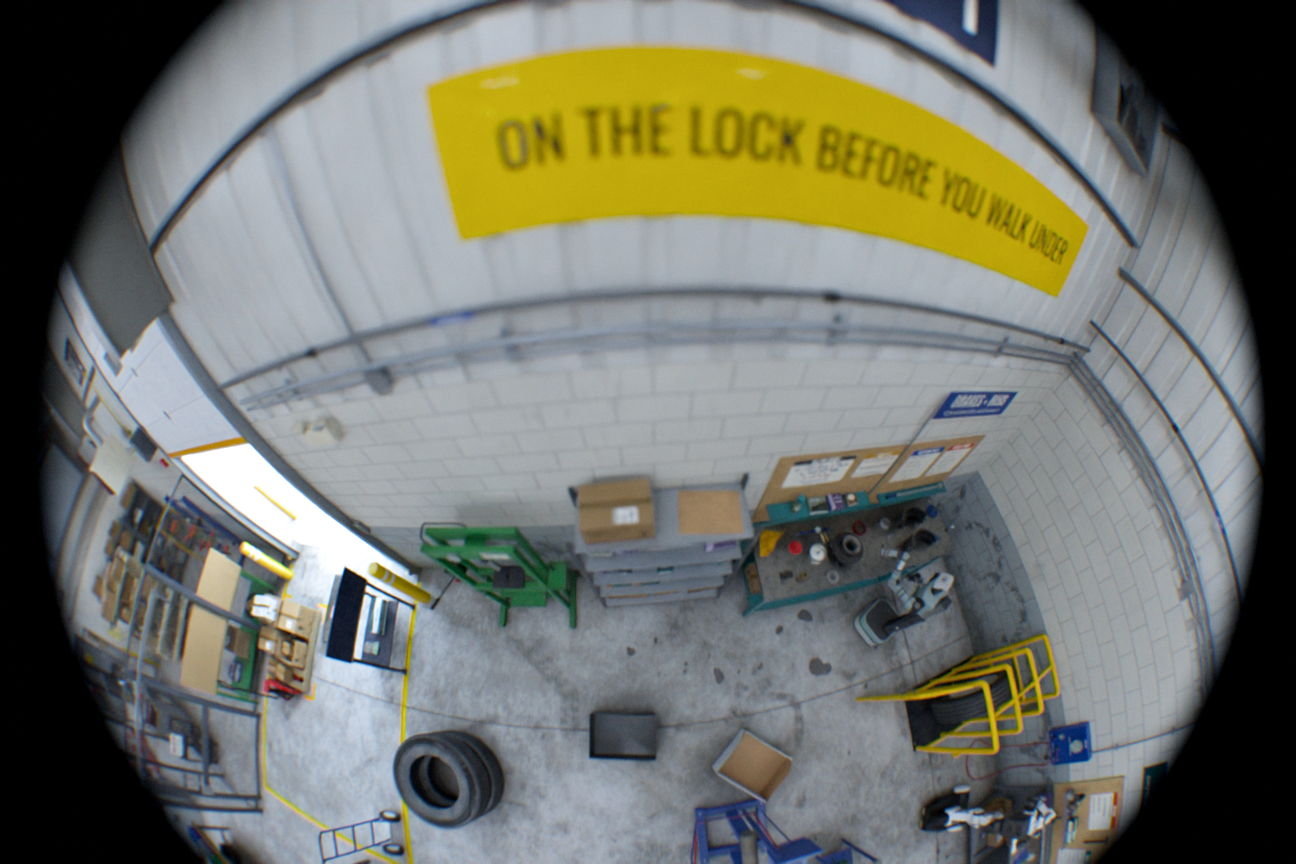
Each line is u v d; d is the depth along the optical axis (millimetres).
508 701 2800
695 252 1194
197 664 1164
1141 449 876
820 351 1605
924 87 566
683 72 670
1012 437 2481
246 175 475
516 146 813
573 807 2101
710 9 488
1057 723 1058
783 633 3254
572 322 1395
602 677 3028
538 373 1592
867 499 2788
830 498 2762
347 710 2359
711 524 2272
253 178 506
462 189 889
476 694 2809
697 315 1419
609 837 1892
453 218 964
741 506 2354
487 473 2187
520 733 2587
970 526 3117
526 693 2875
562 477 2284
